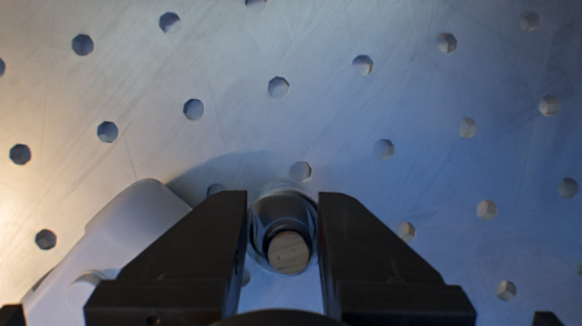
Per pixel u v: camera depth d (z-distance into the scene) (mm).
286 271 174
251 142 272
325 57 271
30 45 264
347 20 270
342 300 120
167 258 148
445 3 272
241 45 269
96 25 265
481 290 281
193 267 144
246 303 276
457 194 278
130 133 269
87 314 116
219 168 272
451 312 117
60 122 267
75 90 266
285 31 269
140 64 267
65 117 267
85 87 267
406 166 276
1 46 264
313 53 271
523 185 279
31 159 267
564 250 282
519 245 281
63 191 269
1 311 122
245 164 272
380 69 273
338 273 142
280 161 273
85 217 270
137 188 216
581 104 278
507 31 274
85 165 269
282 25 269
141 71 267
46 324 196
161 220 211
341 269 144
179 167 271
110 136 280
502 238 280
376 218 176
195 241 158
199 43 268
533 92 277
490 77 275
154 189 223
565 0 275
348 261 149
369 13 271
